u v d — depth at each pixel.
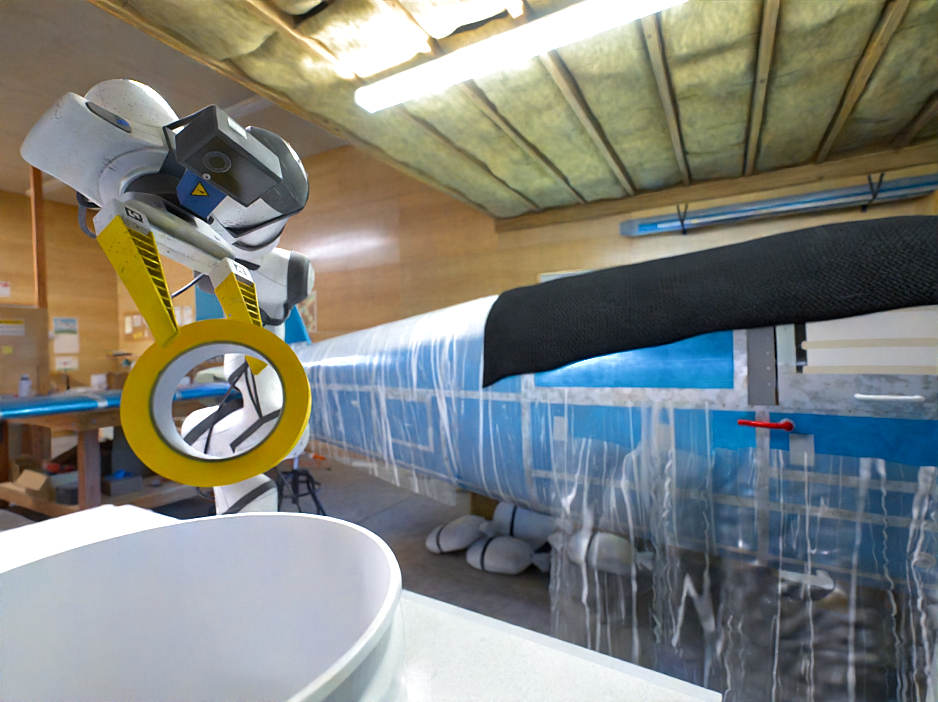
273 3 1.732
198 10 1.686
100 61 3.868
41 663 0.359
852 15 1.827
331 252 5.584
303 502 3.949
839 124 2.672
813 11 1.778
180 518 3.647
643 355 1.361
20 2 3.239
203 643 0.430
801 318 1.170
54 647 0.366
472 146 2.857
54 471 3.631
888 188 2.973
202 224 0.413
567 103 2.389
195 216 0.416
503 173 3.263
